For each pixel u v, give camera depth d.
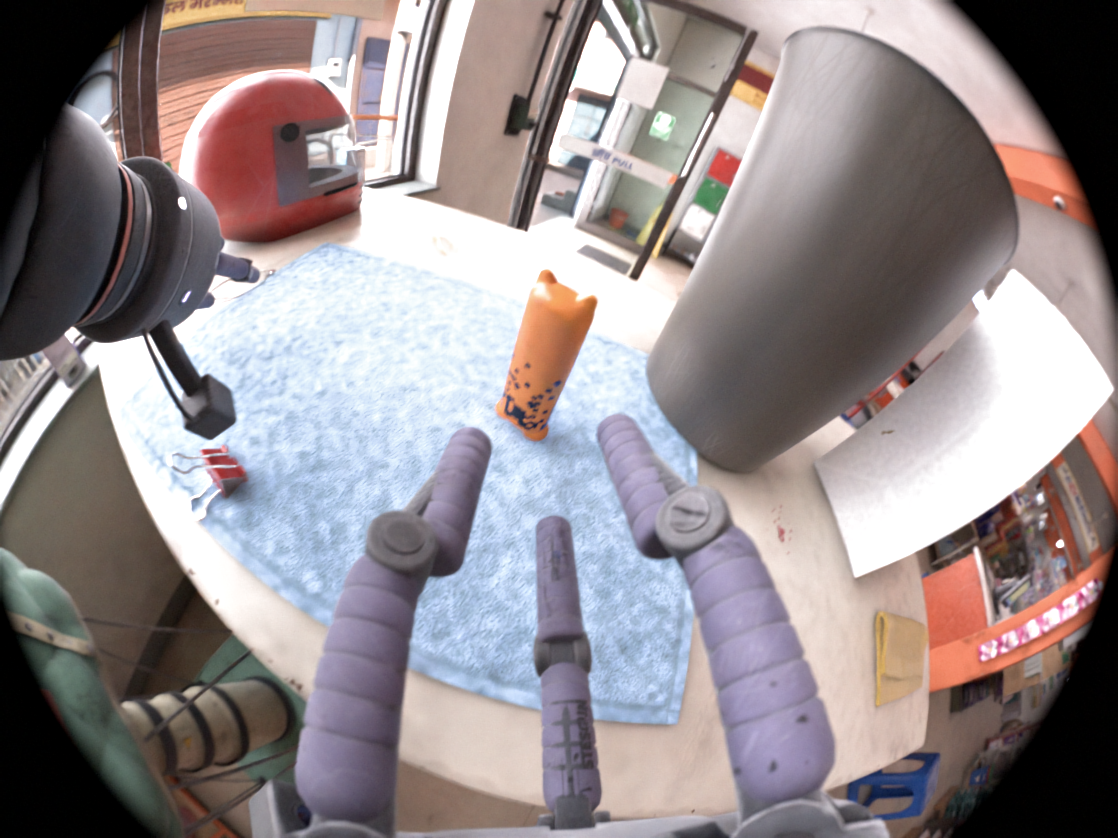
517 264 0.373
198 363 0.153
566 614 0.078
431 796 0.417
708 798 0.081
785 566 0.203
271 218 0.253
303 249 0.287
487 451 0.091
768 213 0.123
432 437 0.188
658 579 0.170
